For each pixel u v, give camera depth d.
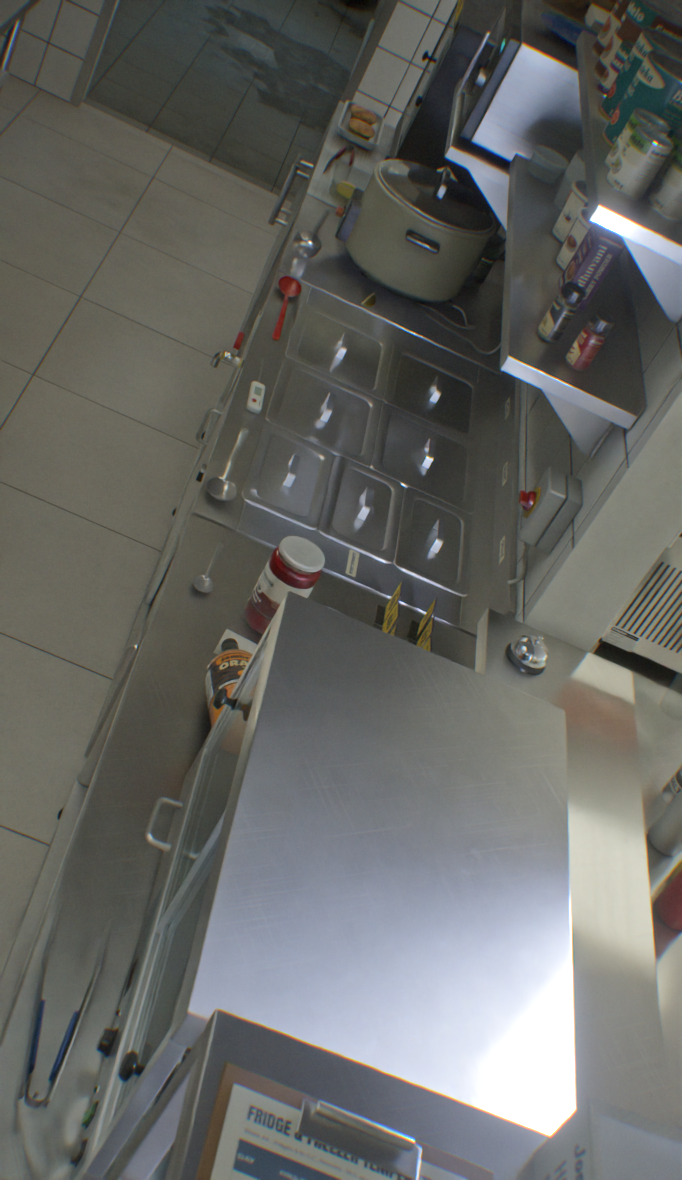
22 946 2.960
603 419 2.954
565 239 3.219
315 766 1.899
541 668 2.859
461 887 1.847
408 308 4.129
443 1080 1.612
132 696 2.503
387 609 2.971
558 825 2.018
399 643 2.174
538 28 3.803
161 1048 1.586
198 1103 1.088
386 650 2.147
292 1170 1.073
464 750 2.052
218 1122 1.079
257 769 1.849
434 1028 1.661
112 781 2.340
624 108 2.839
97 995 2.035
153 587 3.821
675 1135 1.140
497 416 3.867
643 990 2.331
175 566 2.818
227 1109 1.089
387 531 3.221
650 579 3.123
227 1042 1.138
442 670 2.169
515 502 3.376
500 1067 1.659
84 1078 1.932
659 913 2.651
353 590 3.007
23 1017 1.961
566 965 1.824
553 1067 1.692
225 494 3.058
